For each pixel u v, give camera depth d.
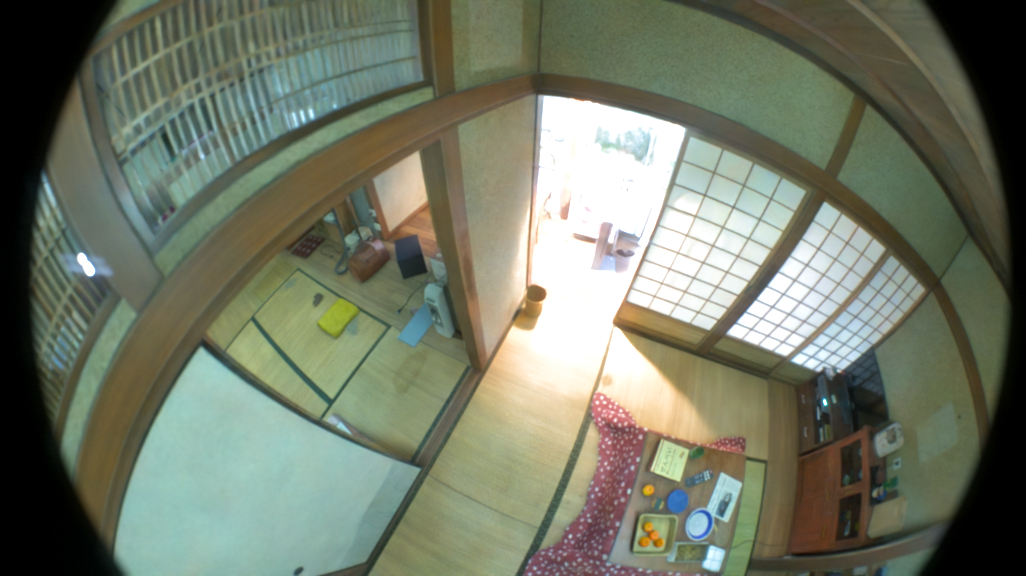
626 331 2.364
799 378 1.787
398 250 2.621
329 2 0.293
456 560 1.153
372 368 2.041
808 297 1.368
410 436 1.709
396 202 3.059
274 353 2.007
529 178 1.724
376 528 1.110
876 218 0.690
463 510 1.395
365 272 2.609
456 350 2.205
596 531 1.165
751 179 1.149
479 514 1.385
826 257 1.127
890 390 0.741
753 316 1.744
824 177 0.829
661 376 2.061
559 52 1.138
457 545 1.227
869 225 0.755
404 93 0.616
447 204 1.006
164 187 1.153
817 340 1.471
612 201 2.231
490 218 1.397
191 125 0.183
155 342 0.175
